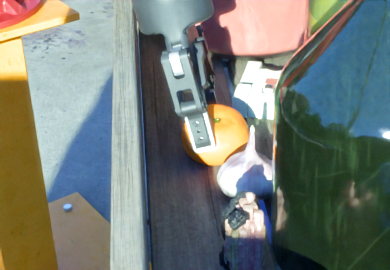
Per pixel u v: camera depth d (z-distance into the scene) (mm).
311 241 676
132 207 556
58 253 1587
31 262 1415
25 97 1265
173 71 701
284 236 683
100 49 2474
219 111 777
